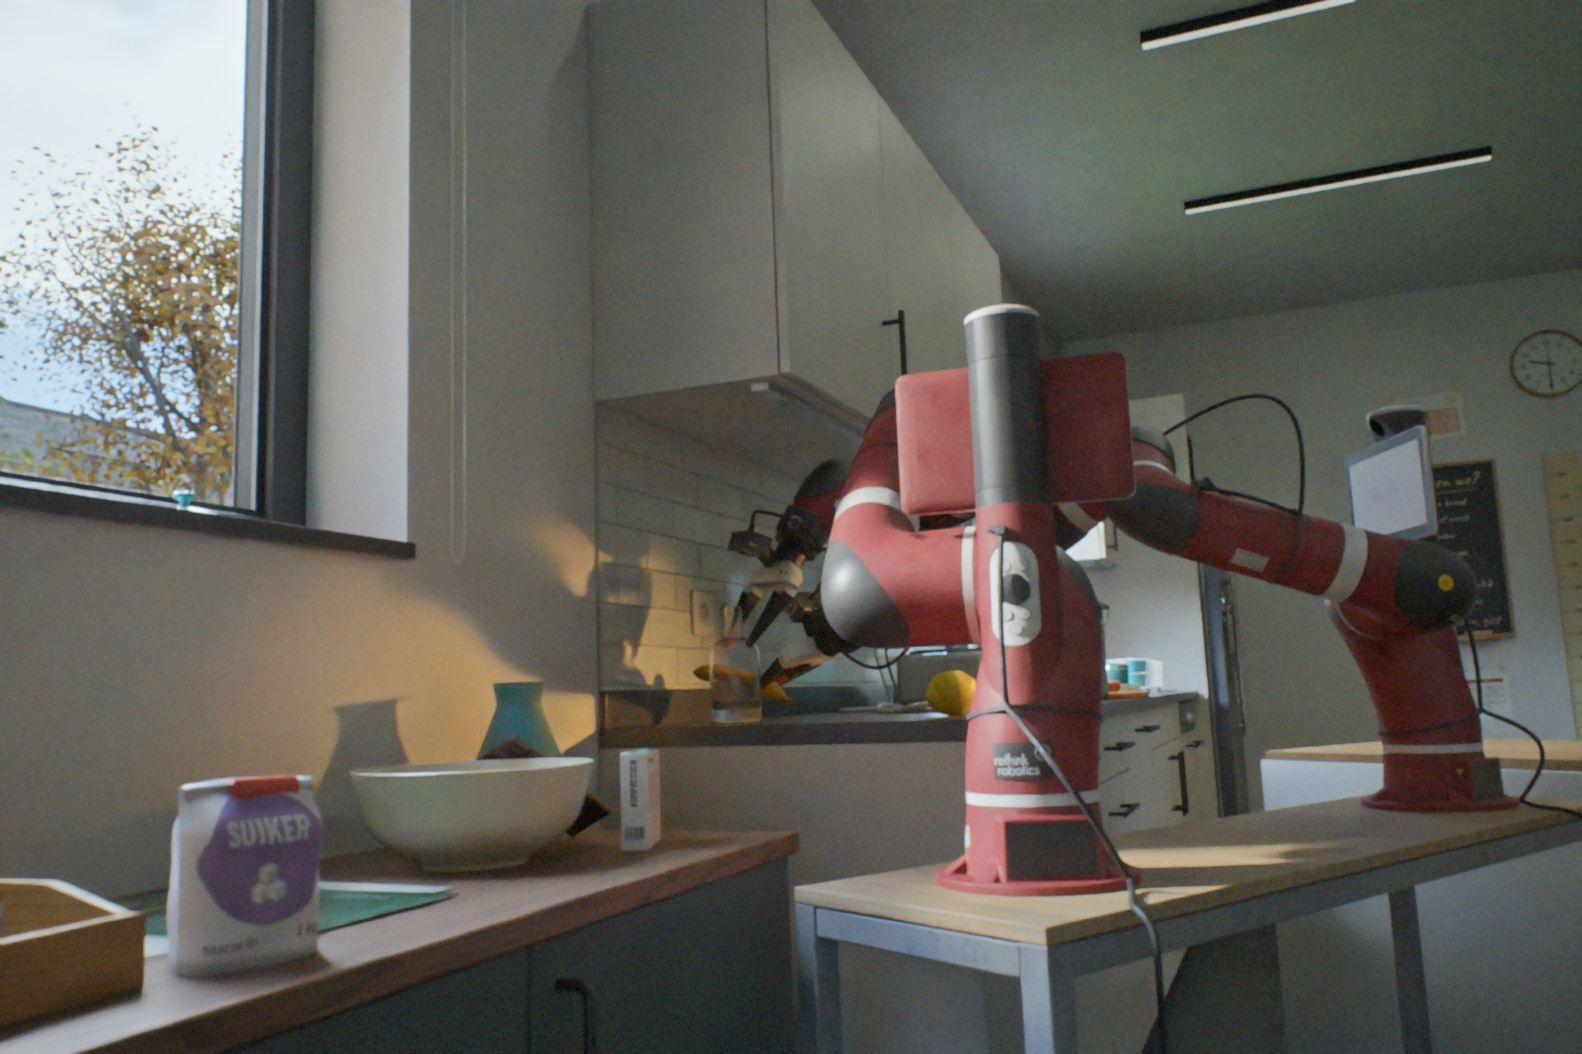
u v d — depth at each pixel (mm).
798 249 1935
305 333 1637
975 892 1190
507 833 1186
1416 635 1721
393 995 823
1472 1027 2464
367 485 1576
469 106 1748
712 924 1256
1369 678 1864
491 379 1738
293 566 1364
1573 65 3590
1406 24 3328
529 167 1877
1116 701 2812
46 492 1082
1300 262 5211
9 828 1043
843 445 2416
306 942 816
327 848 1374
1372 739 5532
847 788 1744
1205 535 1657
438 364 1631
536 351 1851
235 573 1289
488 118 1788
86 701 1119
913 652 2821
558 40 1990
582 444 1948
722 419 2151
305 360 1633
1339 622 1833
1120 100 3702
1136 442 1775
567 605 1867
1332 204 4582
